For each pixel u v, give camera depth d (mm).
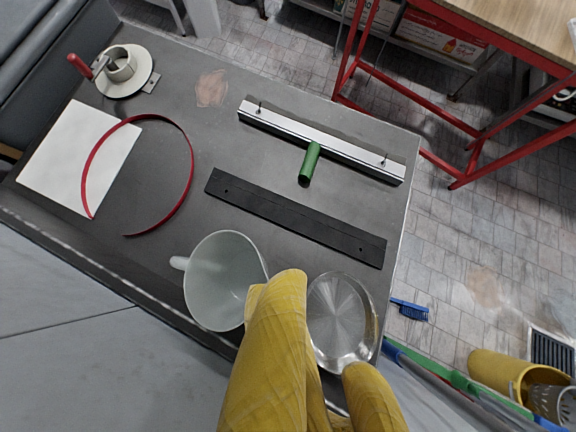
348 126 466
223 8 1787
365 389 108
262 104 469
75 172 447
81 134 472
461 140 1411
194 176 441
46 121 522
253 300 200
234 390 70
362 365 124
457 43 1246
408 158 443
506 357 953
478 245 1226
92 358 171
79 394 139
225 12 1774
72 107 492
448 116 1304
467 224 1260
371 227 406
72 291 244
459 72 1562
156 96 498
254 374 71
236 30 1717
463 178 1193
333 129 449
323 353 340
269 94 494
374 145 437
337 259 391
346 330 349
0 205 327
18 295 196
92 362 168
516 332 1104
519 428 597
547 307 1133
